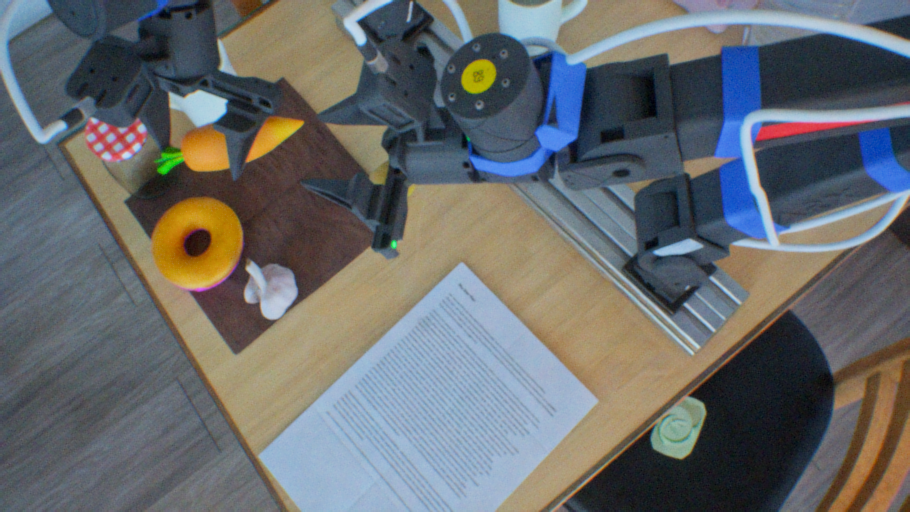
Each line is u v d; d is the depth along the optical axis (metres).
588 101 0.528
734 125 0.482
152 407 1.591
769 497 1.023
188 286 0.850
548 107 0.504
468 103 0.490
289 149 0.928
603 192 0.845
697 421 1.033
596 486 1.039
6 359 1.649
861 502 0.855
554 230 0.867
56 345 1.652
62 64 1.903
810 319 1.559
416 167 0.578
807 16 0.386
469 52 0.503
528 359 0.821
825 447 1.473
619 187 0.838
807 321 1.558
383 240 0.579
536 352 0.823
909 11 1.265
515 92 0.479
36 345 1.655
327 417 0.815
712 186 0.645
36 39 1.935
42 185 1.789
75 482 1.549
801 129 0.497
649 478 1.034
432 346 0.833
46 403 1.609
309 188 0.629
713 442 1.044
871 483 0.865
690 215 0.652
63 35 1.933
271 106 0.608
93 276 1.701
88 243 1.730
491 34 0.501
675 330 0.788
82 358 1.638
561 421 0.797
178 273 0.844
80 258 1.718
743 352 1.083
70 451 1.571
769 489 1.025
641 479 1.035
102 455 1.564
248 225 0.897
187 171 0.927
